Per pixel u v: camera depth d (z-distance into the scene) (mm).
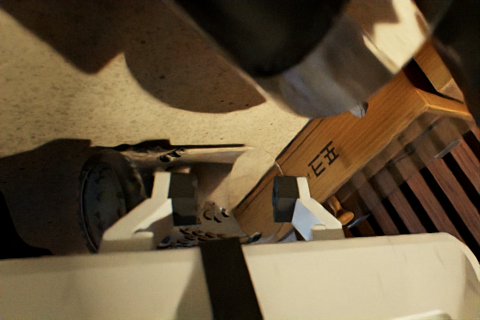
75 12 135
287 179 163
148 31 157
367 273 130
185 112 213
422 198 512
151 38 161
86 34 144
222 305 98
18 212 207
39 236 237
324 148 299
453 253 154
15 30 129
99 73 161
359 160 283
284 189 158
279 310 108
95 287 94
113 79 168
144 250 114
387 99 264
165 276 103
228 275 107
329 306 116
